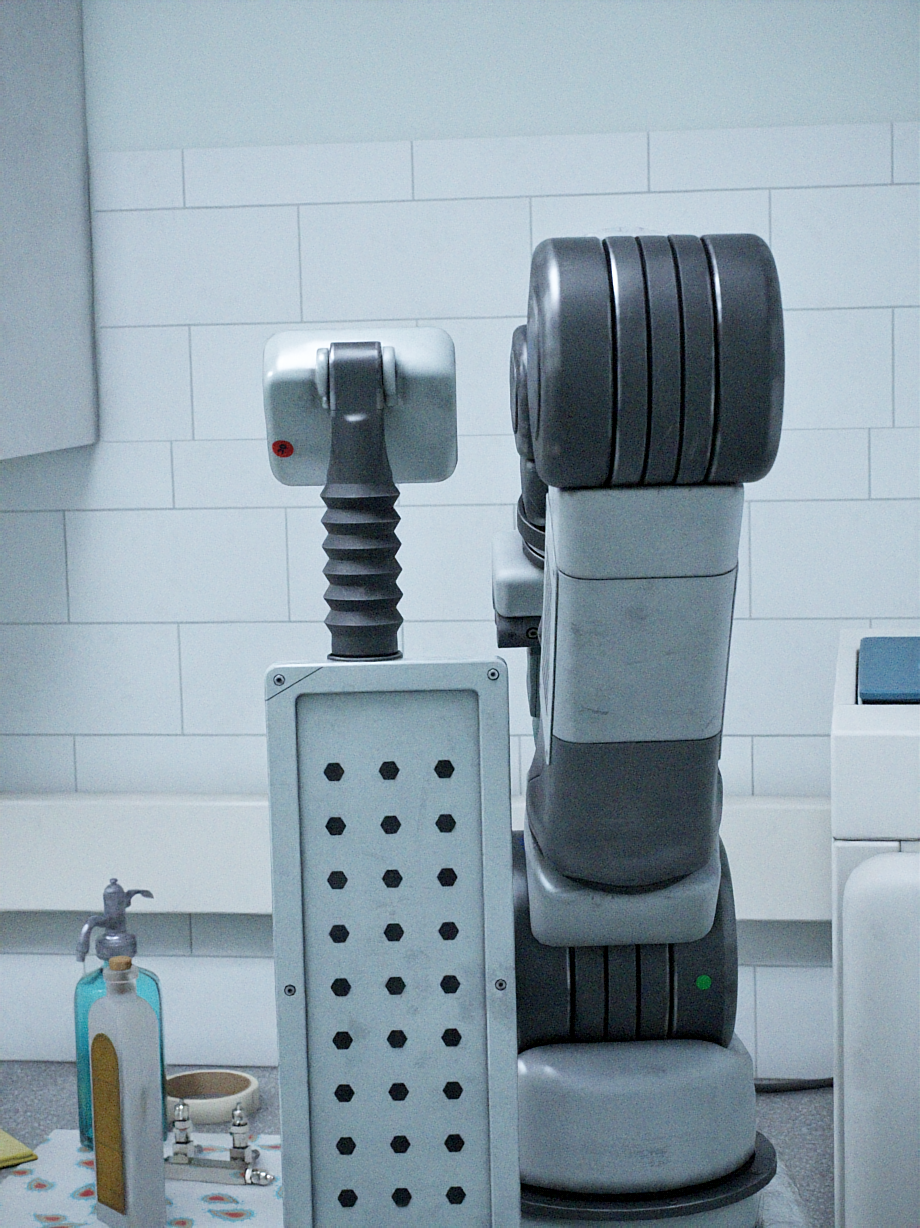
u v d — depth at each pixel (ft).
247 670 7.167
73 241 6.941
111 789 7.275
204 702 7.199
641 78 6.815
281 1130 3.759
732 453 3.169
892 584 6.844
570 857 3.691
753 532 6.887
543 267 3.151
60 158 6.834
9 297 6.420
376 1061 3.756
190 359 7.084
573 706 3.504
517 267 6.904
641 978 3.910
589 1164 3.903
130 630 7.208
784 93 6.759
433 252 6.937
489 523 7.003
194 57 7.005
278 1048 3.744
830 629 6.885
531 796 3.746
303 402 3.782
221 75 6.999
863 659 5.876
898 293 6.748
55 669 7.259
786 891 6.846
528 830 3.818
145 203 7.051
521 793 7.081
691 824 3.663
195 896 7.121
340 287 6.990
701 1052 3.950
